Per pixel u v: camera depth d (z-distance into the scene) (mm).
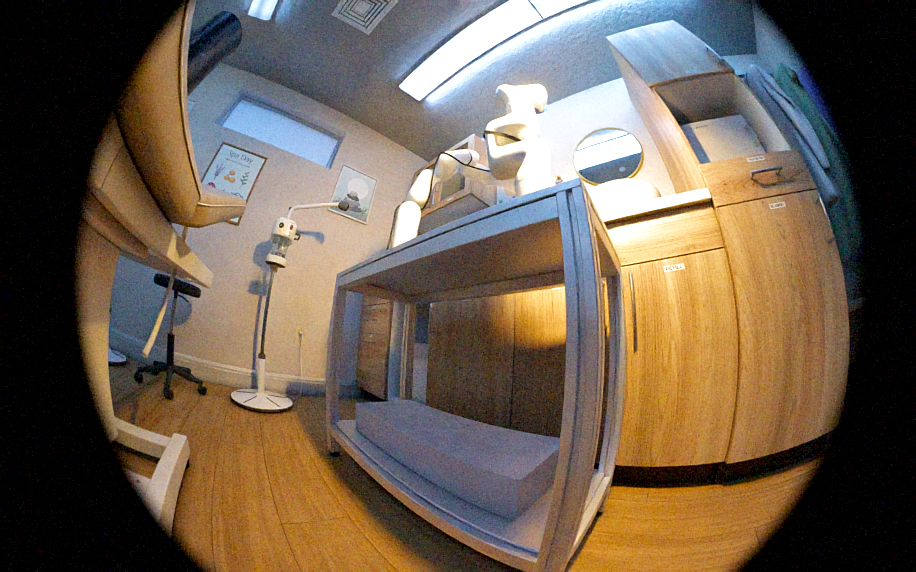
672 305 521
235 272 1080
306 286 1483
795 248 221
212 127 837
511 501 296
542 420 698
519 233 365
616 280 531
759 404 238
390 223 2117
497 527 263
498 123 606
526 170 544
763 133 320
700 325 449
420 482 412
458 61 1324
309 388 1344
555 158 1565
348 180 1817
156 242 148
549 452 408
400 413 666
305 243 1508
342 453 687
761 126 313
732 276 398
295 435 701
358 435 623
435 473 415
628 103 1202
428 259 497
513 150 580
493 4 875
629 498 394
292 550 158
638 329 578
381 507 421
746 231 361
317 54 1092
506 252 543
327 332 1554
